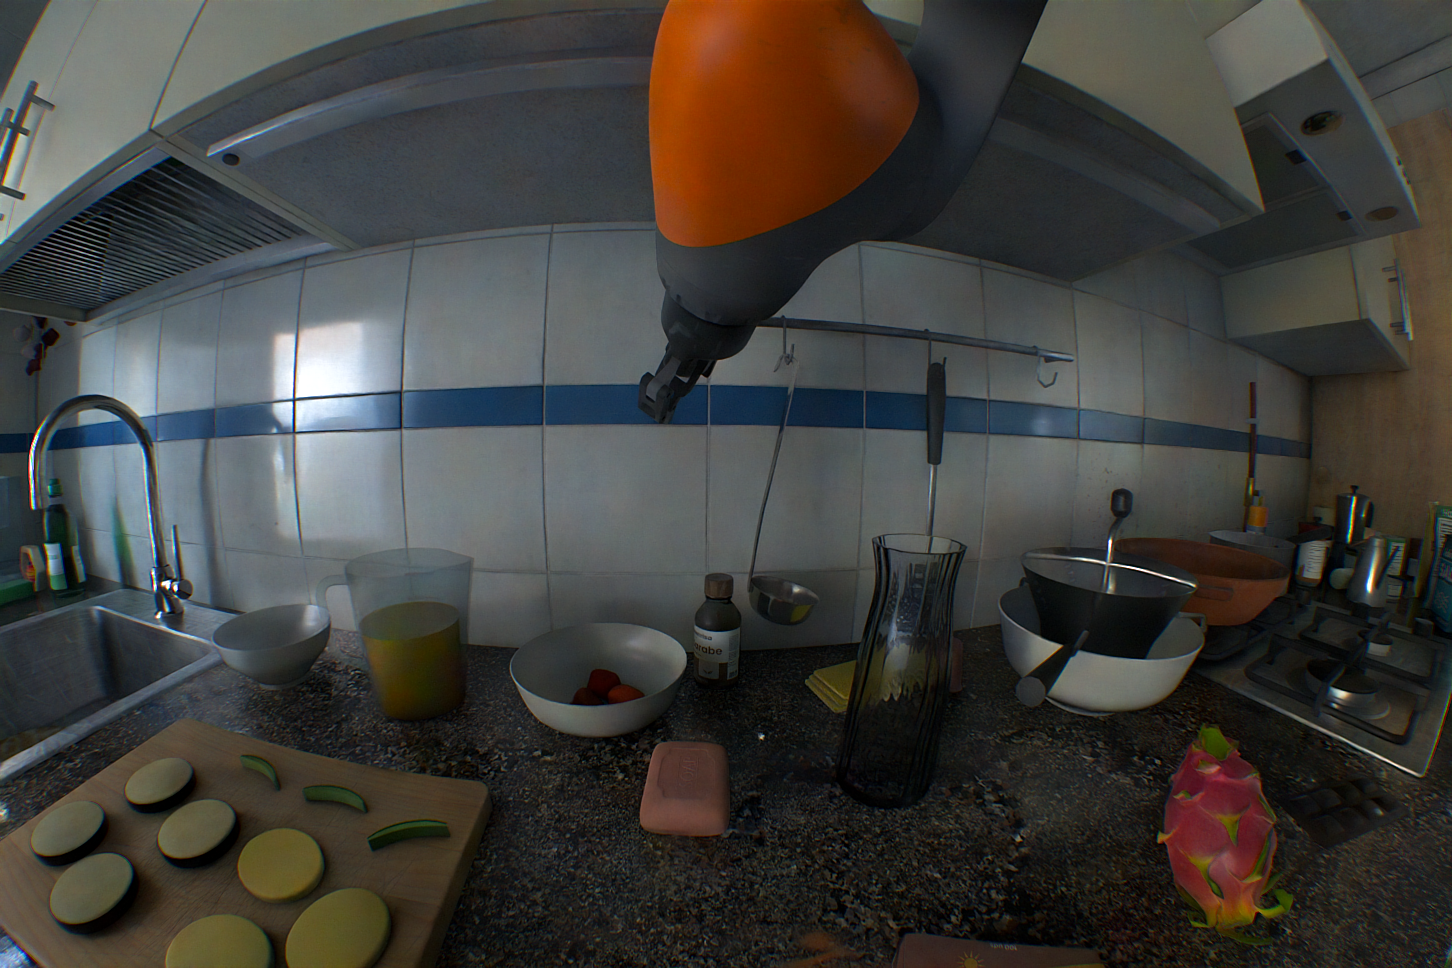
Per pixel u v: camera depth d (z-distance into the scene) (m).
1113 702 0.274
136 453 0.471
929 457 0.490
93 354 0.439
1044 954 0.110
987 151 0.298
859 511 0.553
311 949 0.101
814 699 0.429
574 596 0.541
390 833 0.190
